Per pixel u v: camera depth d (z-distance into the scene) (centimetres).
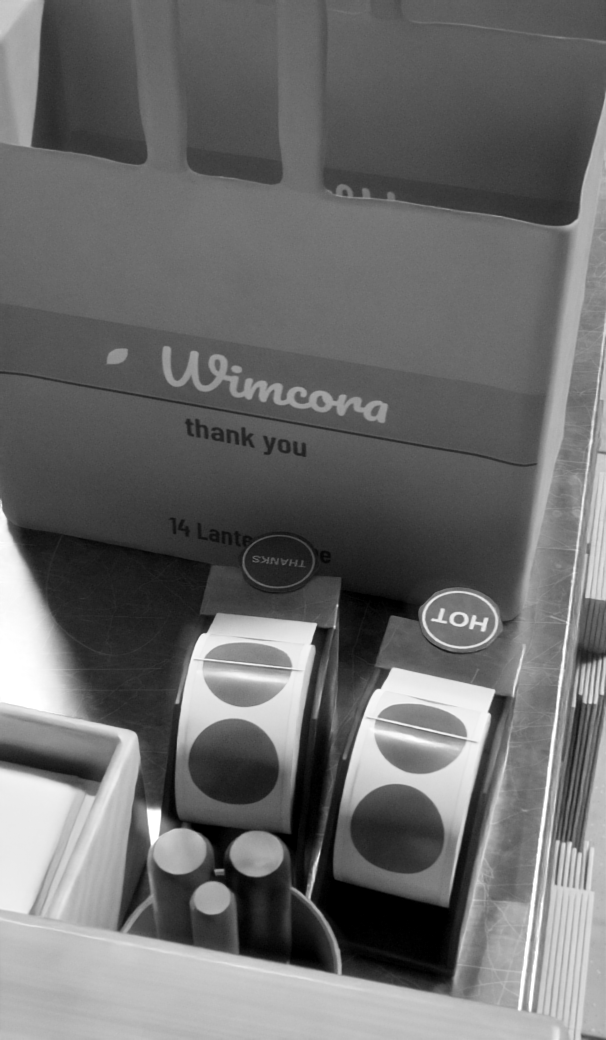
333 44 63.2
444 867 52.0
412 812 51.9
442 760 52.3
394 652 58.4
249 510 65.6
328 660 57.6
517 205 66.1
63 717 54.4
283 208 54.4
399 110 64.5
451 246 53.6
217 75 65.6
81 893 50.7
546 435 59.1
